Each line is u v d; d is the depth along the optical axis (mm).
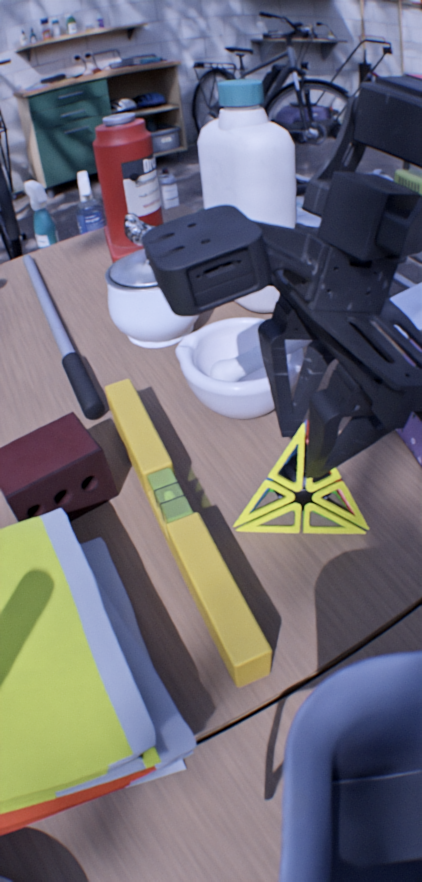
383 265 242
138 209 616
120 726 209
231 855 200
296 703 265
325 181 225
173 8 3107
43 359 527
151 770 216
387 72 4312
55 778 194
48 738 212
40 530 302
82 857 200
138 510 378
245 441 417
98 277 647
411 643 281
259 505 371
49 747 208
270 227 224
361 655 281
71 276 660
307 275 233
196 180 3220
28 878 186
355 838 196
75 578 276
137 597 326
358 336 236
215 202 492
